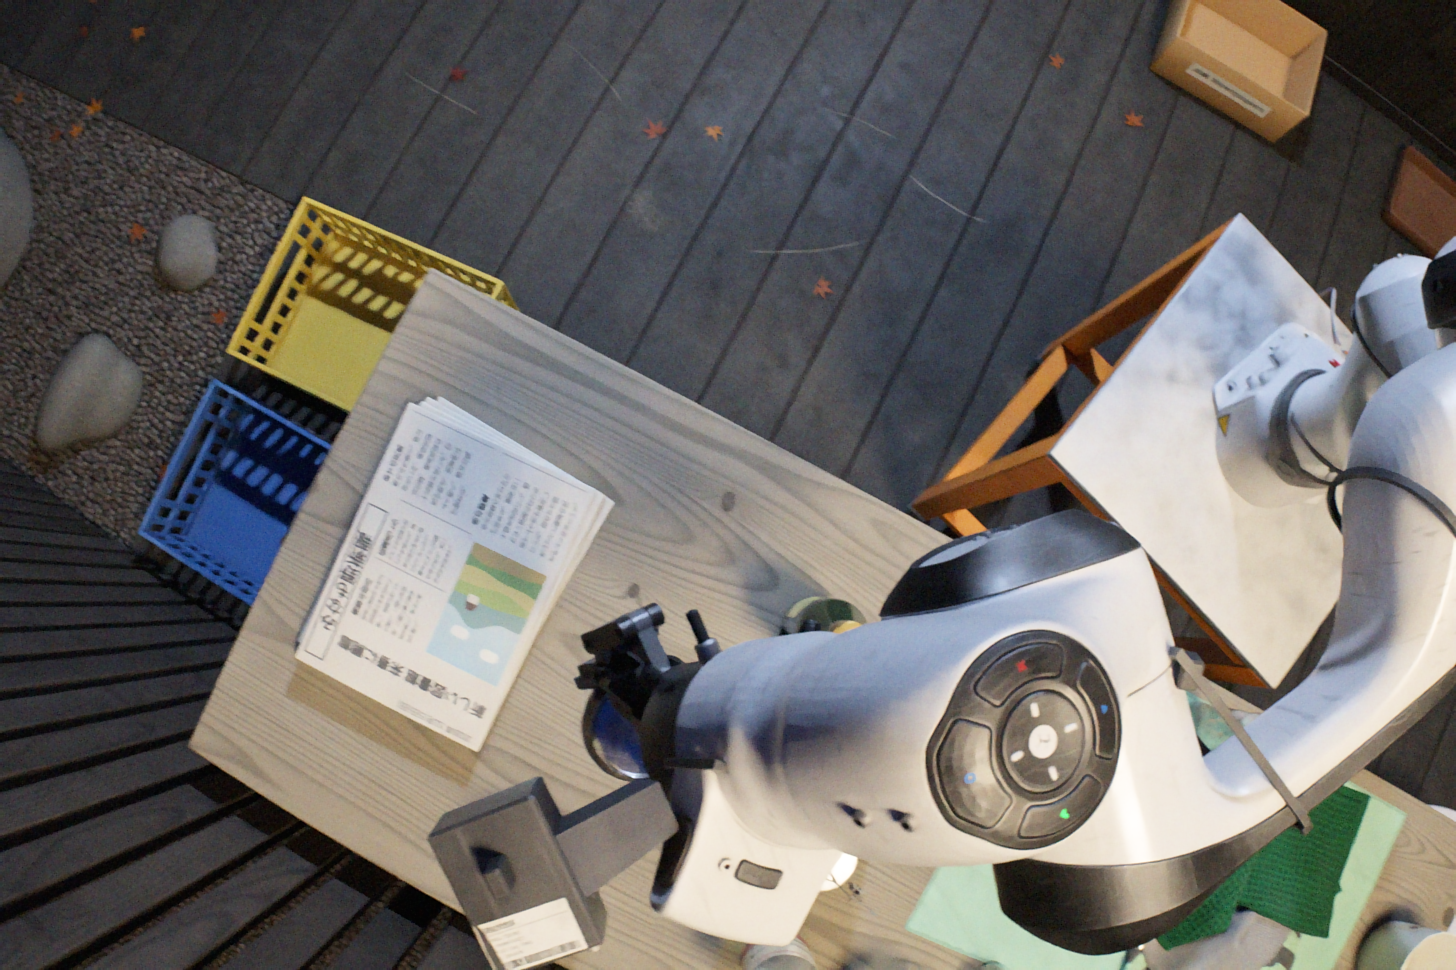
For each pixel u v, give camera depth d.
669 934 1.020
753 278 1.998
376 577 1.024
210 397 1.786
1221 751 0.439
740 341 1.988
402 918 1.044
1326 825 1.022
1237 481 1.119
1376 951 0.977
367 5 2.052
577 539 1.034
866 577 1.052
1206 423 1.140
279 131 2.027
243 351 1.986
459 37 2.044
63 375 1.864
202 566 1.950
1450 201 2.019
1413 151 1.988
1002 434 1.764
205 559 1.849
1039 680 0.322
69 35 2.055
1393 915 1.015
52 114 2.037
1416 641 0.396
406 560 1.025
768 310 1.993
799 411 1.976
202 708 1.318
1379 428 0.430
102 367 1.891
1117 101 2.036
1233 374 1.135
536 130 2.026
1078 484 1.139
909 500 1.962
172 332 1.991
